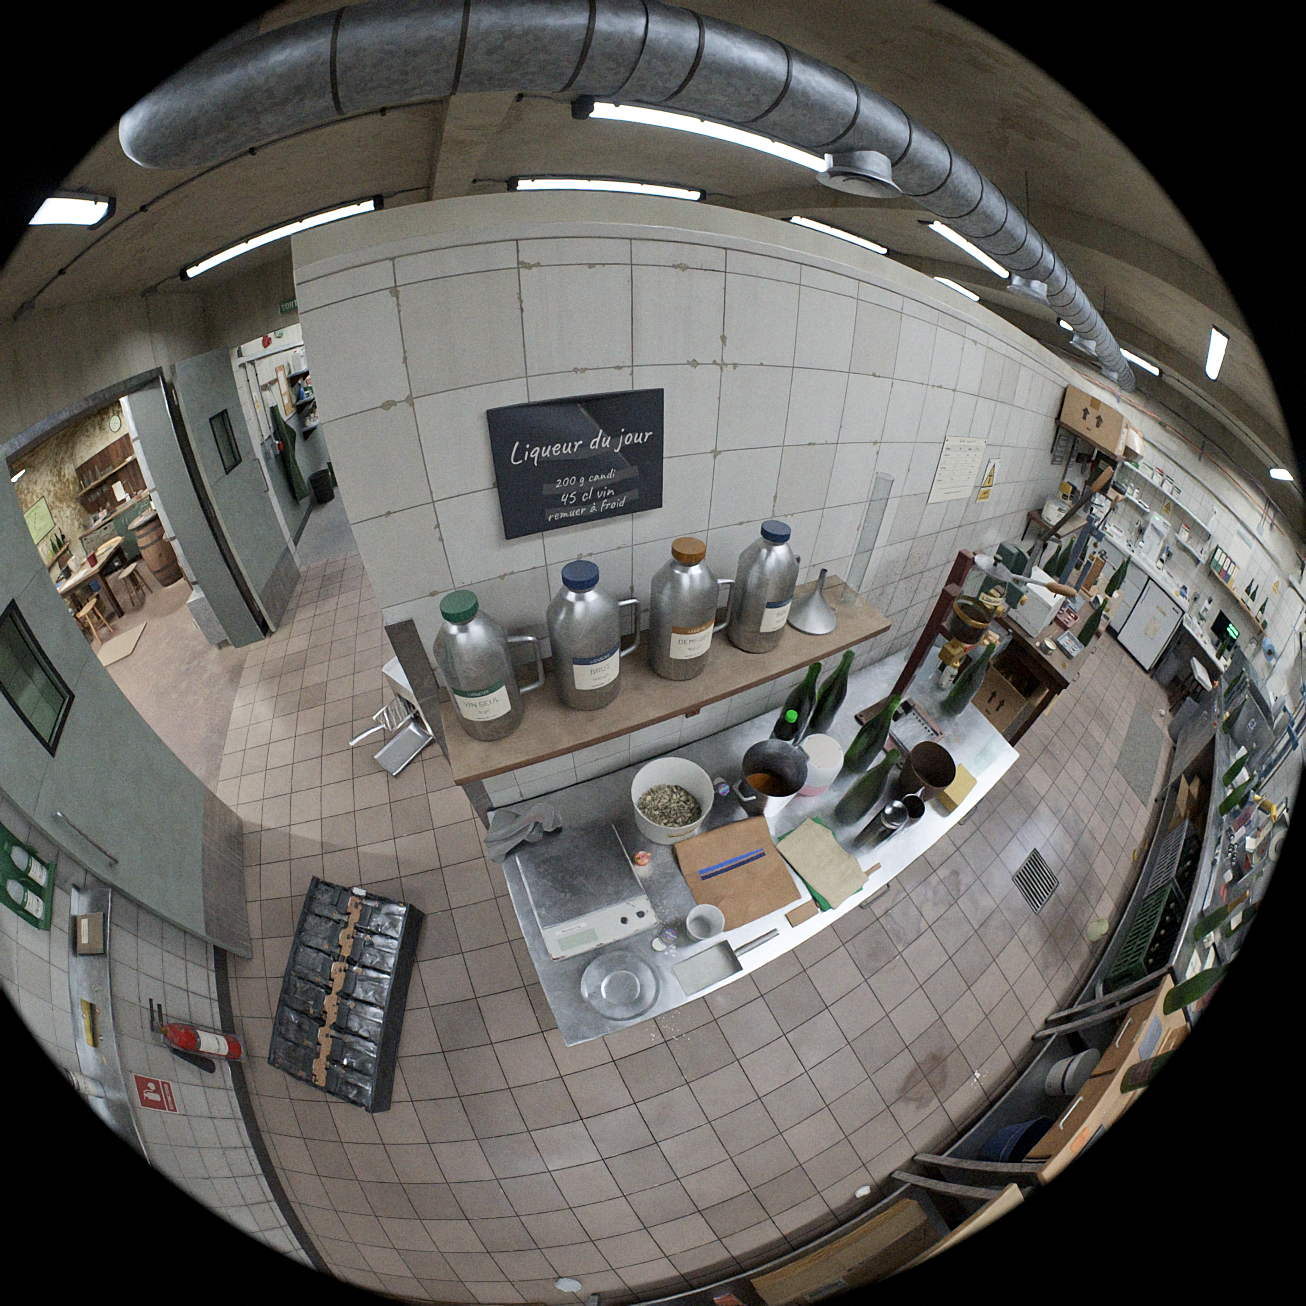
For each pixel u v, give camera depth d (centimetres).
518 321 48.5
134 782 101.1
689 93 31.8
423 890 166.1
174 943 91.0
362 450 51.1
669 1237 45.1
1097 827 142.7
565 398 57.0
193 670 265.0
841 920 149.5
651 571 83.3
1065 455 133.6
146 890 80.9
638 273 49.0
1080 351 229.2
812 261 53.1
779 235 49.6
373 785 205.5
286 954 130.7
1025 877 139.7
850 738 124.5
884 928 142.5
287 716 236.8
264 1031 97.7
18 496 186.8
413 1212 45.3
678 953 82.8
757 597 77.4
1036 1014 81.5
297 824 183.3
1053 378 95.1
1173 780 118.4
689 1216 53.9
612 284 49.1
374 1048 99.6
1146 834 120.5
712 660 84.8
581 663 68.4
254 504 276.7
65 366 61.8
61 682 70.9
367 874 168.7
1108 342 92.0
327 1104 79.8
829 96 28.4
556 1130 89.3
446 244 38.3
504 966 143.2
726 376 63.6
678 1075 107.6
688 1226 49.4
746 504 81.7
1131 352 140.2
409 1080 99.1
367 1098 81.7
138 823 94.0
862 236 240.7
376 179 120.2
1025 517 145.2
